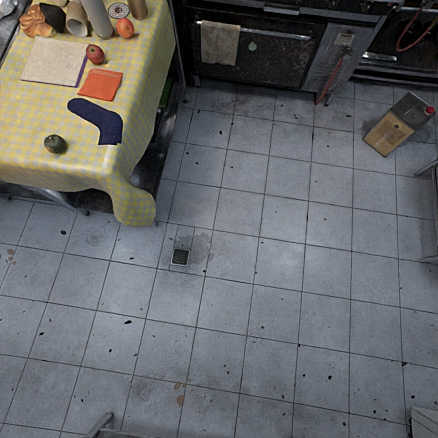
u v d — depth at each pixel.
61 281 1.743
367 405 1.575
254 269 1.790
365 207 1.932
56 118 1.042
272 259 1.812
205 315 1.701
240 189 1.954
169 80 1.960
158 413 1.543
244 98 2.185
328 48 1.680
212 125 2.106
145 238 1.836
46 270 1.762
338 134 2.105
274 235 1.860
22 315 1.680
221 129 2.097
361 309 1.729
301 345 1.661
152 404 1.555
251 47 1.703
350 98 2.207
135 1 1.119
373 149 2.072
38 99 1.065
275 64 1.810
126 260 1.791
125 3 1.223
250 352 1.644
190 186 1.953
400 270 1.806
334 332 1.686
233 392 1.581
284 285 1.764
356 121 2.143
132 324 1.677
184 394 1.574
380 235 1.874
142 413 1.542
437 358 1.656
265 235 1.859
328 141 2.085
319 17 1.523
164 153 1.803
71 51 1.131
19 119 1.037
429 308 1.739
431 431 1.390
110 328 1.668
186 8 1.546
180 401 1.560
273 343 1.661
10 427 1.516
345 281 1.778
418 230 1.890
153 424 1.527
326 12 1.480
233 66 1.880
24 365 1.602
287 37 1.559
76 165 0.981
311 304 1.732
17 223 1.849
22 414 1.533
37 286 1.732
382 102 2.201
